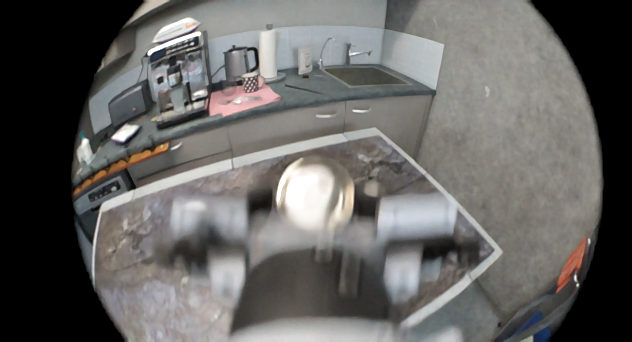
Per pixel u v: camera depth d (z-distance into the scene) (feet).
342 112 3.575
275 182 2.261
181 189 2.093
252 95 3.204
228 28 3.307
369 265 0.221
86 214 1.861
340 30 4.308
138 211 1.781
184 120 2.640
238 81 3.601
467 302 3.691
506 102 2.680
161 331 0.972
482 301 3.653
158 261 0.284
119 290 1.055
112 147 2.178
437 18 3.190
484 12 2.225
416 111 4.242
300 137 3.545
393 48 4.642
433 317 3.529
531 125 2.366
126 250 1.398
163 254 0.281
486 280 3.754
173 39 2.013
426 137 4.704
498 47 2.375
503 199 3.204
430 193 2.256
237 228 0.331
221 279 0.258
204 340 1.047
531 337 1.902
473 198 3.875
